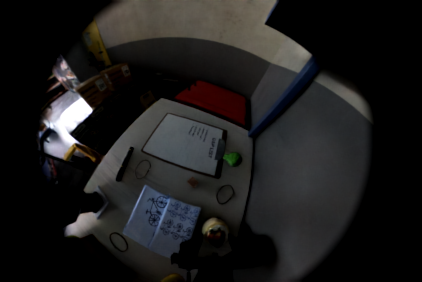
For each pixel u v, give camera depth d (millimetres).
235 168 302
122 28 310
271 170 215
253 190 252
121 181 196
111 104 616
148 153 264
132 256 90
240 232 187
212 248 152
